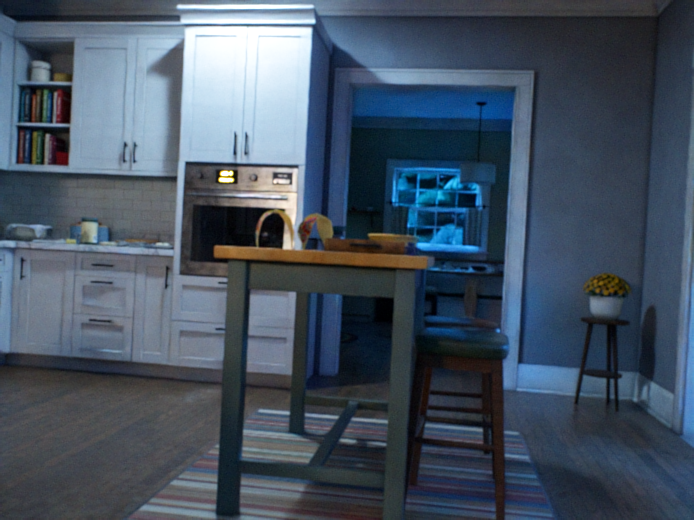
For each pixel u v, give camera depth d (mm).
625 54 4591
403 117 8986
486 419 2987
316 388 4421
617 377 4210
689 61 3904
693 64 3762
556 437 3501
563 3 4606
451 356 2290
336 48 4876
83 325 4515
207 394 4075
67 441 2991
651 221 4464
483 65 4727
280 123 4292
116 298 4480
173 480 2555
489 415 2996
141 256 4444
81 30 4759
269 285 2243
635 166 4586
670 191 4114
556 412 4086
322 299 4903
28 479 2501
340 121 4858
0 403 3597
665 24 4395
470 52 4740
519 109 4678
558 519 2384
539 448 3278
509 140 8900
